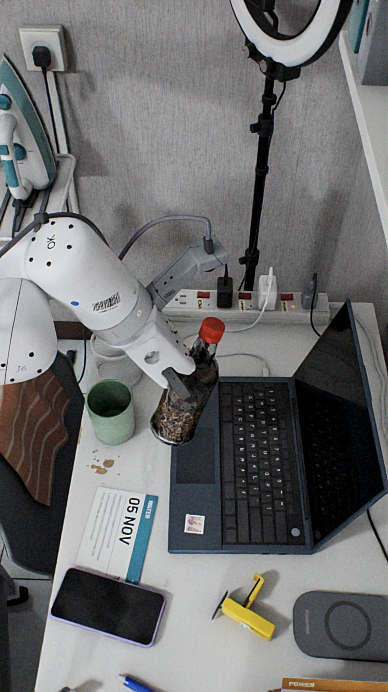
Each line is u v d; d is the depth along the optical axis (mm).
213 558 905
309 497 932
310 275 1869
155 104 1442
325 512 873
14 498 1052
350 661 819
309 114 1450
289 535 913
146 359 683
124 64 1369
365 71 677
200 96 1423
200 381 770
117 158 1562
